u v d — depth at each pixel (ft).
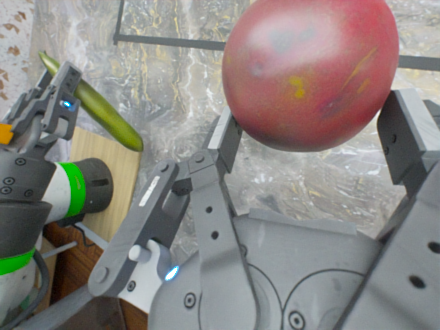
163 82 1.362
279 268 0.164
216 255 0.169
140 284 0.215
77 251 6.014
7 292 0.602
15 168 0.606
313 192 0.978
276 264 0.167
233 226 0.188
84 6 1.709
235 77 0.240
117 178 1.548
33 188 0.656
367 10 0.186
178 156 1.328
